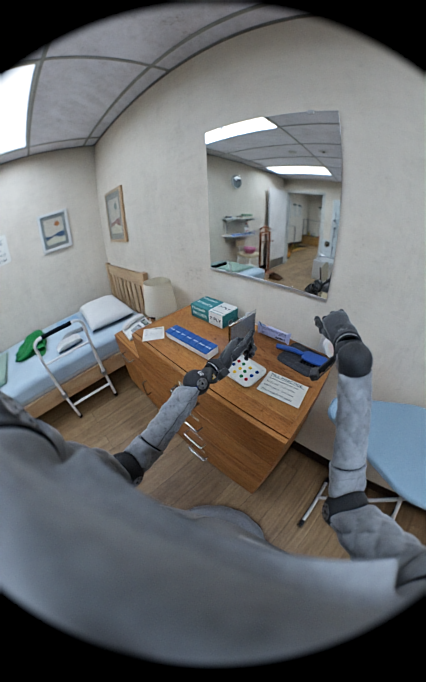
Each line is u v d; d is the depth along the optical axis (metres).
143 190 1.100
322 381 0.638
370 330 0.596
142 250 1.431
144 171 1.003
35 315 1.627
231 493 0.978
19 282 1.368
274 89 0.332
